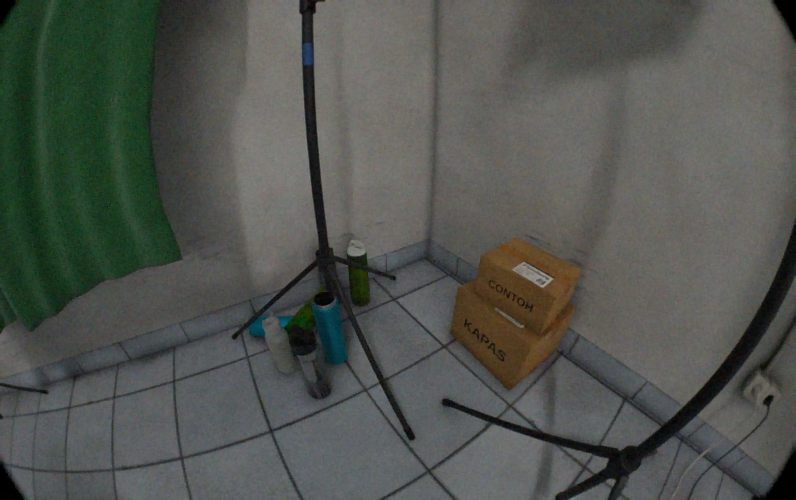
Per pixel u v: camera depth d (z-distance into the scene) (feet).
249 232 2.717
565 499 1.015
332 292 2.515
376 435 1.970
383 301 3.543
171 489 1.123
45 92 0.467
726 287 1.013
